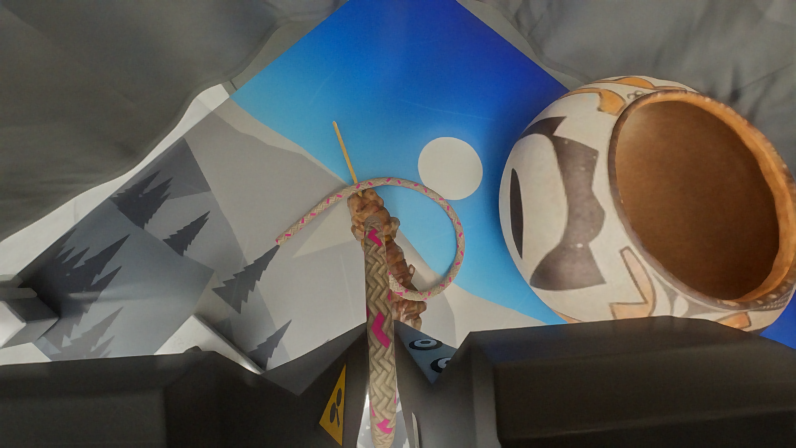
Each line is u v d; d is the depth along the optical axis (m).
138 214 0.255
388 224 0.264
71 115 0.195
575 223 0.181
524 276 0.235
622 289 0.173
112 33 0.193
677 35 0.268
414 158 0.308
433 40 0.347
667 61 0.280
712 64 0.262
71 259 0.240
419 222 0.293
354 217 0.261
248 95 0.296
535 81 0.356
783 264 0.185
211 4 0.231
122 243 0.248
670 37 0.273
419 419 0.052
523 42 0.518
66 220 0.949
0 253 0.899
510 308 0.287
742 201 0.248
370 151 0.302
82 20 0.173
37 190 0.222
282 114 0.297
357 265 0.274
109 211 0.252
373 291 0.089
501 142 0.328
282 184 0.281
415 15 0.351
